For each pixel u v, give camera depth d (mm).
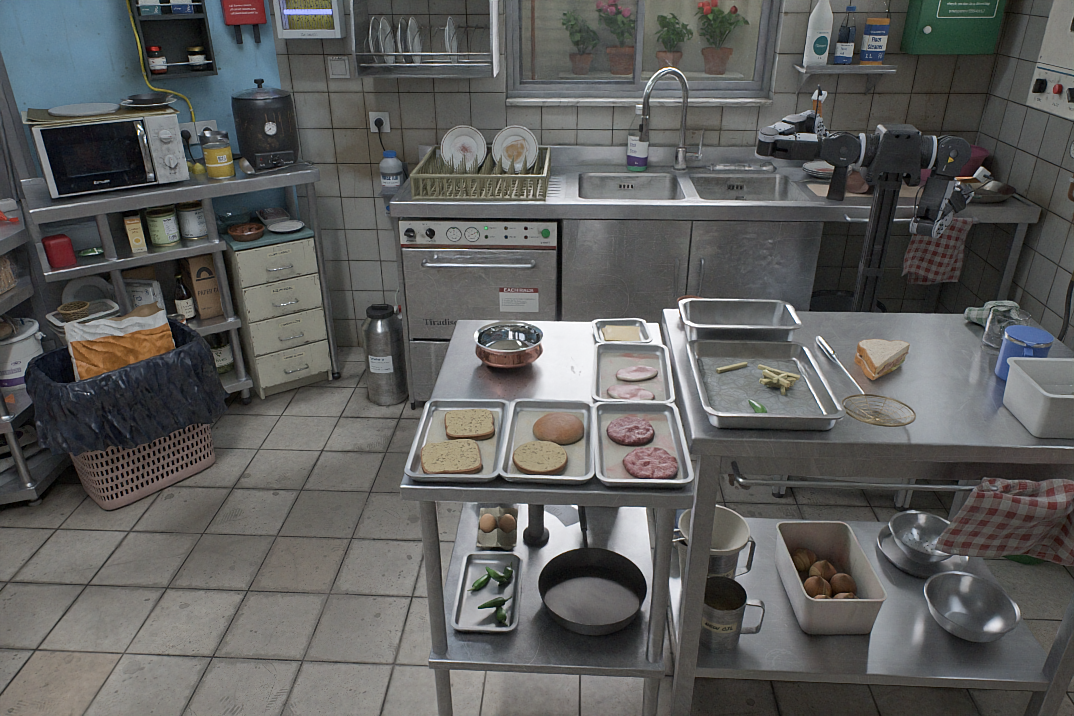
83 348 2540
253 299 3163
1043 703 1731
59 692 2024
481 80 3225
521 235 2890
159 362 2589
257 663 2103
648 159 3313
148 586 2365
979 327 1863
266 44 3190
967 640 1814
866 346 1684
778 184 3212
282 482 2833
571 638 1634
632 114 3253
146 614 2264
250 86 3215
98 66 2898
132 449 2648
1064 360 1503
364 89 3268
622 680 2046
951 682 1724
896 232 3415
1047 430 1421
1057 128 2674
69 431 2448
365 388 3453
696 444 1447
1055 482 1408
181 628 2215
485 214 2842
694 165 3313
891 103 3176
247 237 3081
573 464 1430
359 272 3643
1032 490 1397
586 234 2863
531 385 1705
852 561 1960
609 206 2802
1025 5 2881
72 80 2869
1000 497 1393
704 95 3274
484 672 2072
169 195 2837
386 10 3125
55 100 2863
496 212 2836
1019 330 1608
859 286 2523
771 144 2379
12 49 2738
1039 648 1791
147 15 2847
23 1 2706
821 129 2496
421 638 2177
